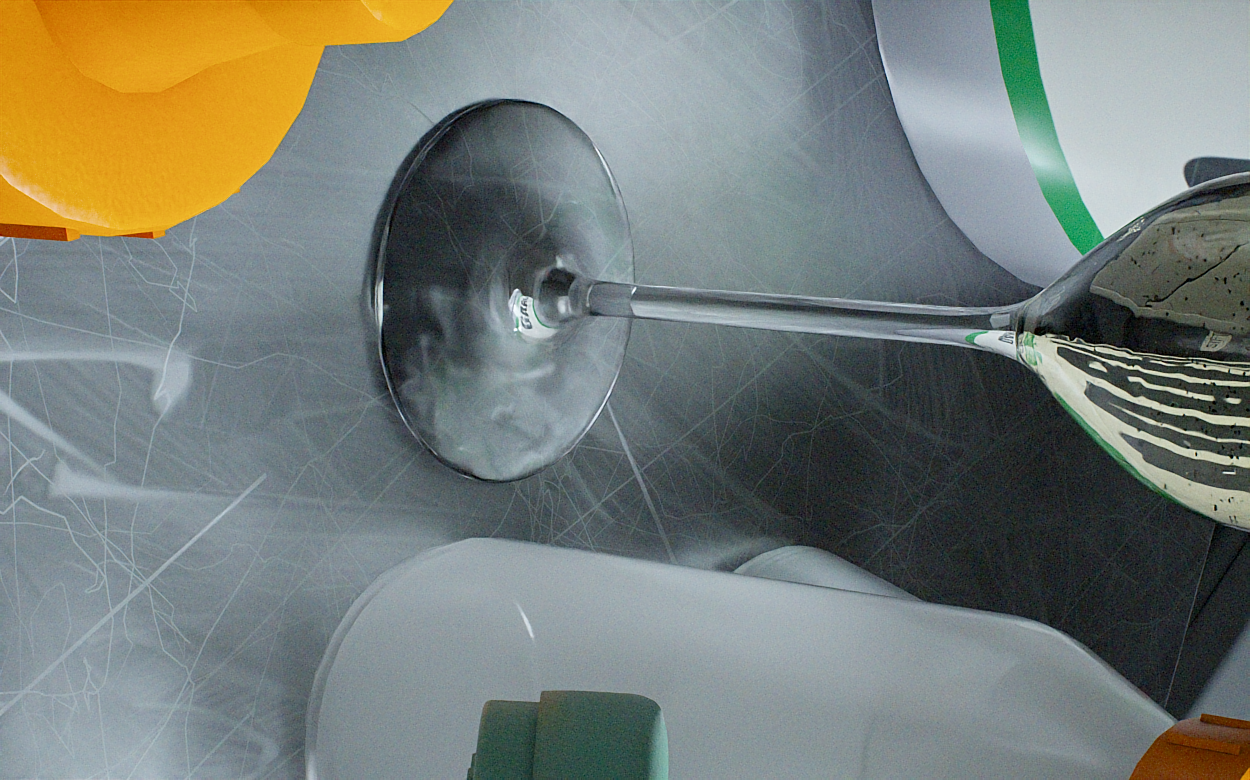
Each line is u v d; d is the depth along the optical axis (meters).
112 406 0.493
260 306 0.517
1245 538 1.364
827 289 0.644
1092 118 0.617
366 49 0.532
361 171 0.534
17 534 0.480
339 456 0.535
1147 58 0.599
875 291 0.658
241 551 0.518
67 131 0.257
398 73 0.539
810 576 0.619
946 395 0.682
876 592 0.616
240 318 0.514
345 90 0.529
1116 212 0.632
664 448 0.605
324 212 0.527
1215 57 0.587
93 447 0.491
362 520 0.540
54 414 0.484
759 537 0.632
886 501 0.667
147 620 0.503
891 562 0.670
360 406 0.538
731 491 0.623
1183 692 1.296
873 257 0.656
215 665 0.515
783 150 0.628
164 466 0.503
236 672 0.519
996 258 0.683
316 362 0.529
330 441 0.533
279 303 0.521
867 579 0.624
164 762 0.508
